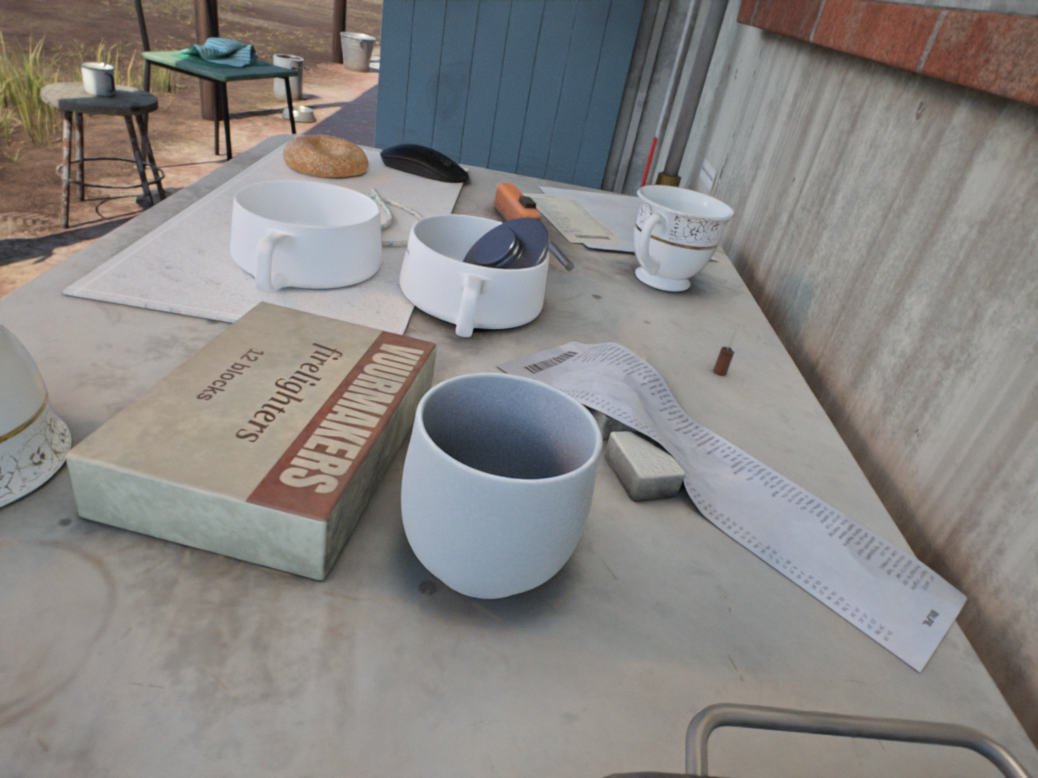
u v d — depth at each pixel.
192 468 0.277
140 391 0.371
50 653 0.238
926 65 0.470
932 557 0.442
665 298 0.614
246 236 0.485
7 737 0.213
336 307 0.484
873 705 0.280
